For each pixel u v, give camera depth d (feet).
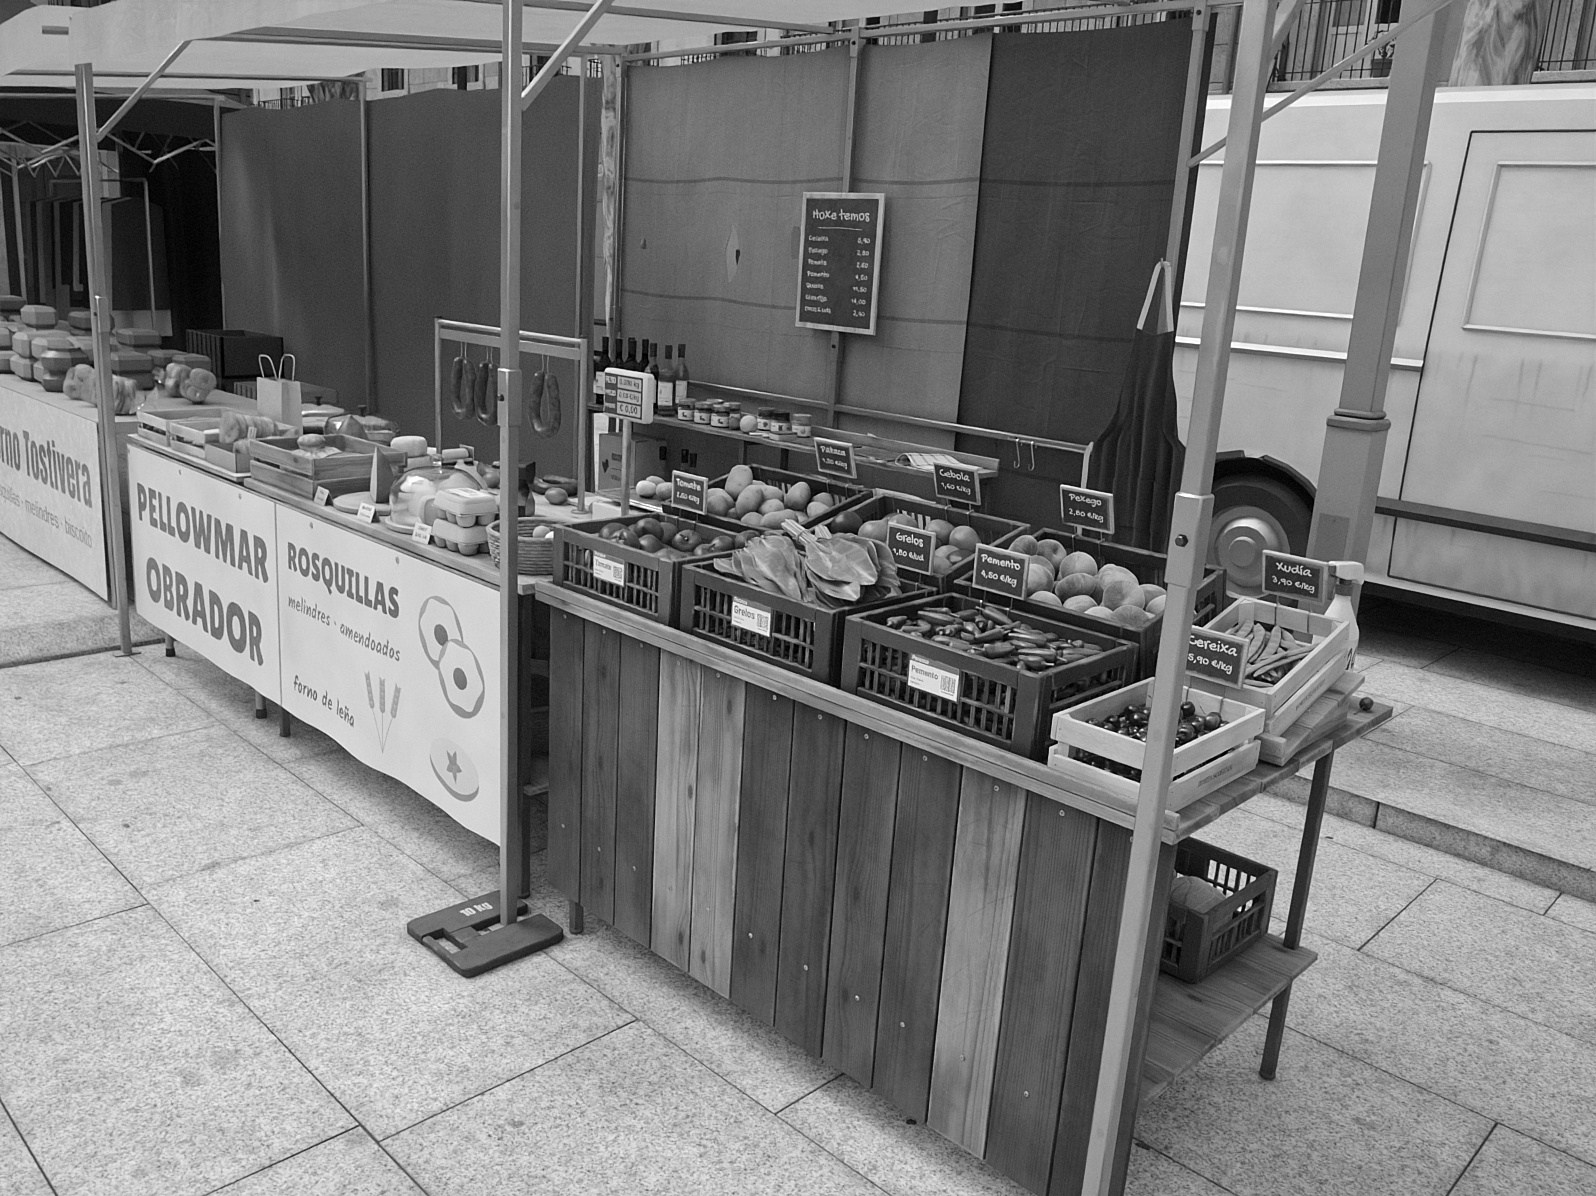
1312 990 9.527
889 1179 7.275
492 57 20.514
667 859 8.634
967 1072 6.982
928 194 15.140
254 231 28.429
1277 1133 7.869
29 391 17.762
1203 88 12.614
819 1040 7.800
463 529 9.896
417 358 24.121
